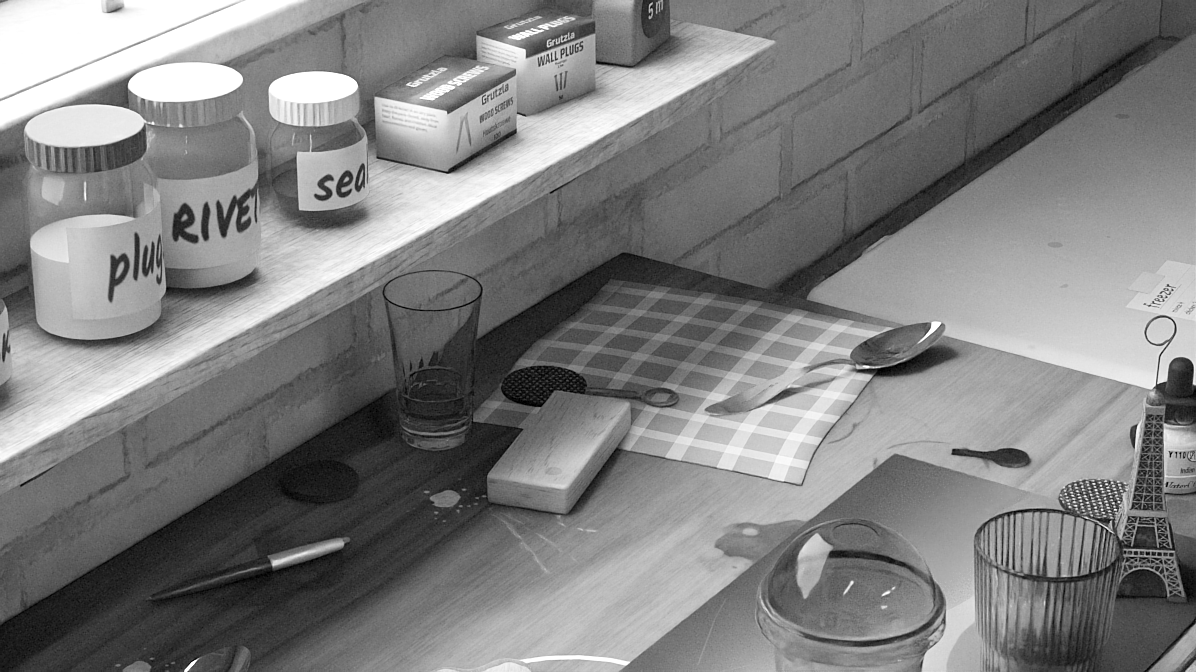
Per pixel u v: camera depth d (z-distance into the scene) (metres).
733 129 2.439
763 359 2.143
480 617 1.814
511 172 1.920
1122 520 1.831
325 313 1.763
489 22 2.105
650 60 2.114
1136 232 2.488
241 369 1.958
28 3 1.860
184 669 1.727
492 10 2.105
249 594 1.839
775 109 2.491
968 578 1.854
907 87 2.691
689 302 2.233
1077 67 3.005
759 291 2.255
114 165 1.641
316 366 2.028
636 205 2.336
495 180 1.907
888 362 2.137
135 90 1.710
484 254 2.170
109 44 1.790
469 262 2.156
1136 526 1.823
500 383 2.107
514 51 1.999
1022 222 2.508
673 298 2.240
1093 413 2.067
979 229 2.494
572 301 2.238
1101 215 2.521
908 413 2.067
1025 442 2.027
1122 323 2.323
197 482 1.947
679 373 2.122
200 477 1.948
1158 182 2.589
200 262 1.731
